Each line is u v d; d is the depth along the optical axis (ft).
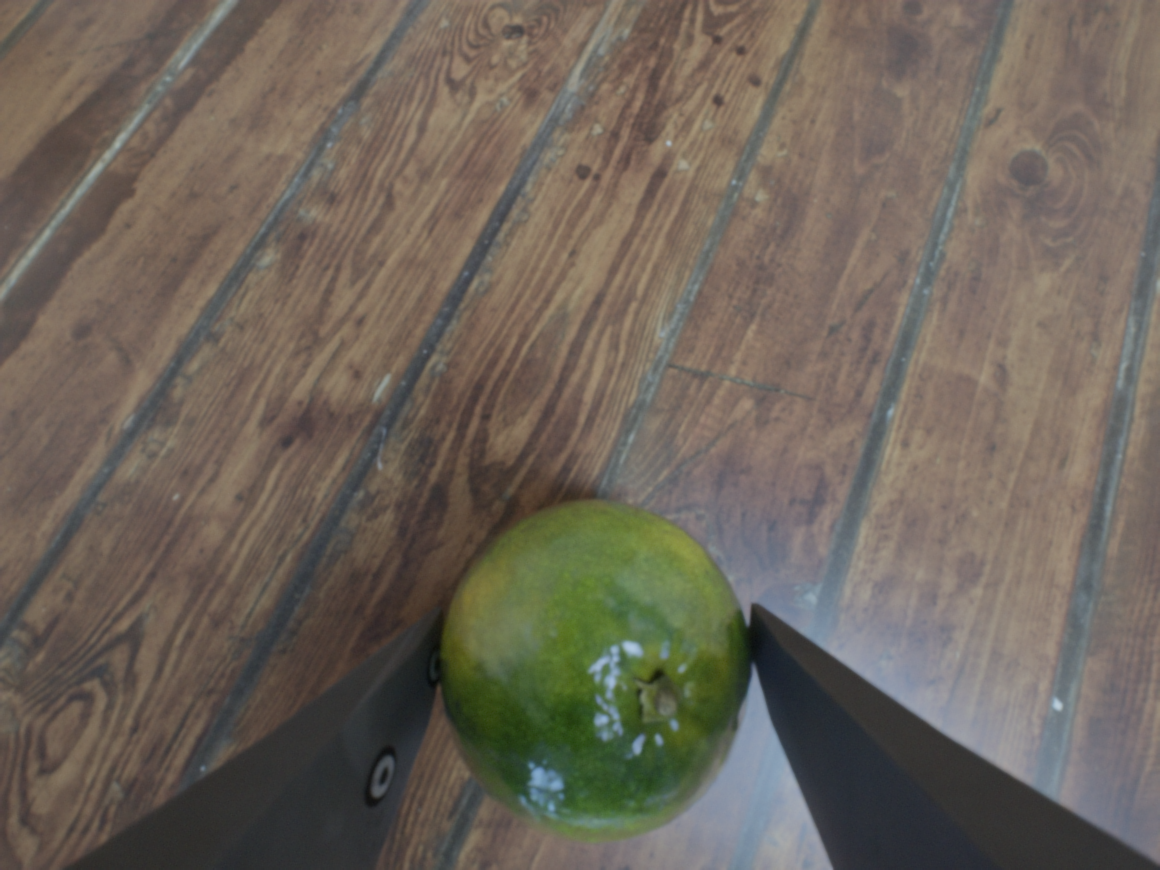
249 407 0.461
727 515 0.438
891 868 0.186
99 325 0.481
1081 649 0.412
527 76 0.549
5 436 0.455
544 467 0.448
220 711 0.402
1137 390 0.465
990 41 0.562
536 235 0.503
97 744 0.396
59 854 0.378
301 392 0.465
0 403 0.463
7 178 0.520
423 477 0.446
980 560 0.429
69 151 0.528
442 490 0.443
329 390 0.465
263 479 0.446
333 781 0.202
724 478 0.446
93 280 0.492
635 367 0.470
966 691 0.405
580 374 0.468
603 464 0.449
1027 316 0.482
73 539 0.434
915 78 0.549
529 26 0.566
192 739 0.397
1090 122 0.536
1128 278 0.492
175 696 0.404
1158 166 0.523
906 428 0.456
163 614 0.419
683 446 0.452
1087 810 0.385
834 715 0.217
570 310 0.484
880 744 0.188
